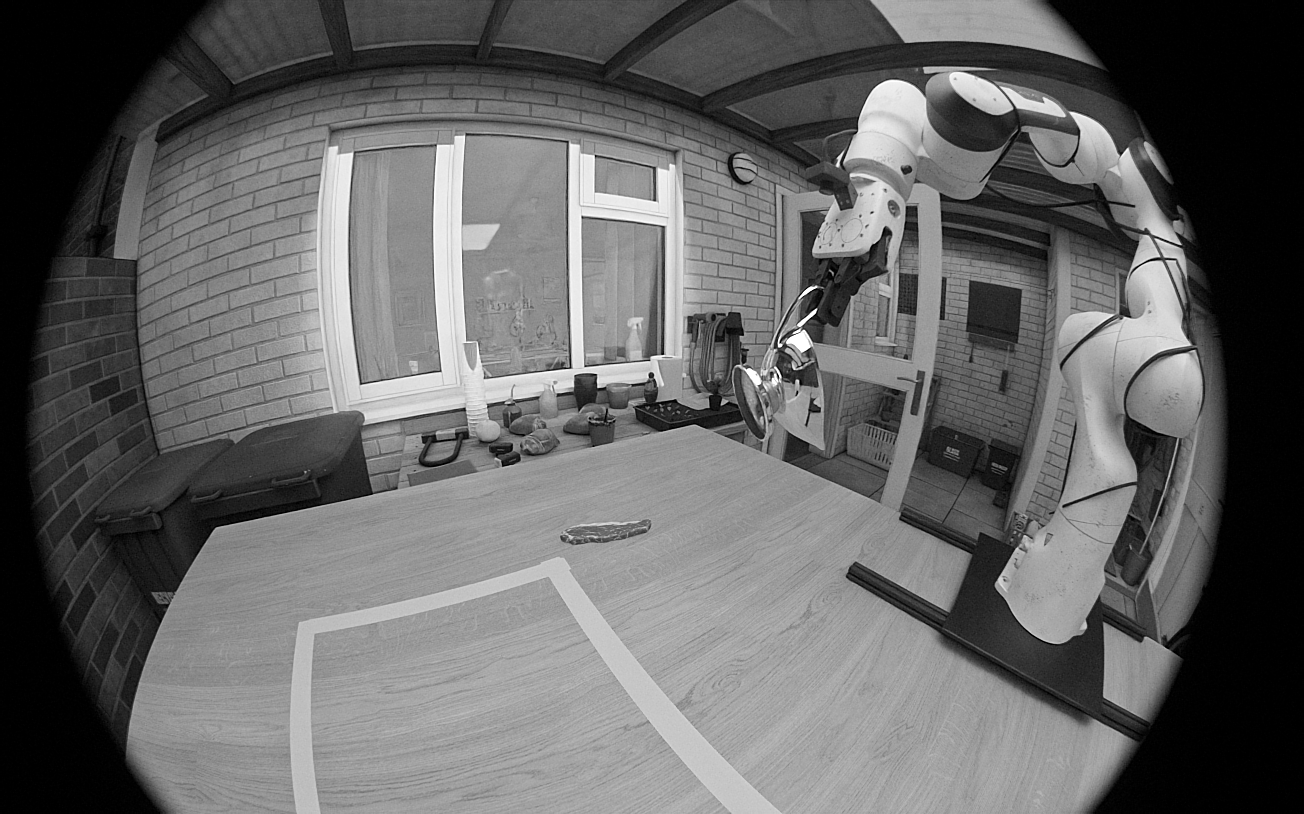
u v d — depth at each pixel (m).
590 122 1.195
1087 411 0.169
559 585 0.430
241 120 0.436
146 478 0.387
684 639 0.347
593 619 0.377
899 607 0.338
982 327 1.896
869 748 0.188
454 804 0.159
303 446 0.673
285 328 0.889
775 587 0.414
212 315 0.683
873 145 0.248
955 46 0.306
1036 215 0.954
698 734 0.239
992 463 2.154
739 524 0.555
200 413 0.734
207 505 0.452
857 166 0.278
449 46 0.748
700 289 1.746
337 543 0.462
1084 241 0.695
